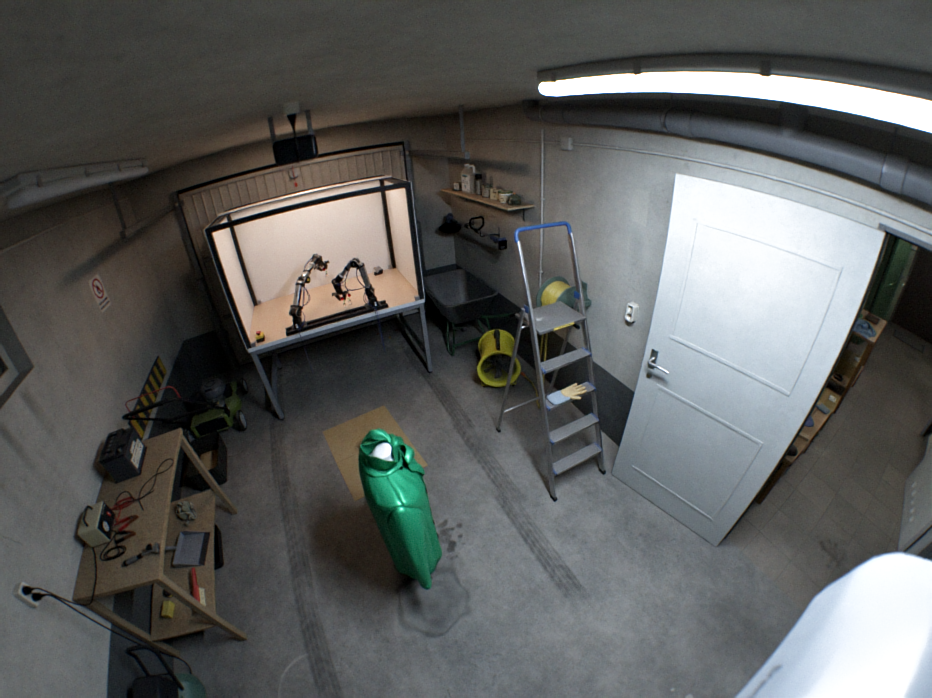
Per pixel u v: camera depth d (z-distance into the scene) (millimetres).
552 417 3065
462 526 2278
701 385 1706
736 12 302
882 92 293
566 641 1632
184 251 3055
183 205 2819
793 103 815
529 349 3601
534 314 2226
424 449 2848
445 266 4583
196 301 3354
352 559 2087
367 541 2196
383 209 3546
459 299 4158
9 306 998
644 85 713
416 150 3334
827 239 989
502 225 3322
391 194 3252
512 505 2391
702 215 1373
